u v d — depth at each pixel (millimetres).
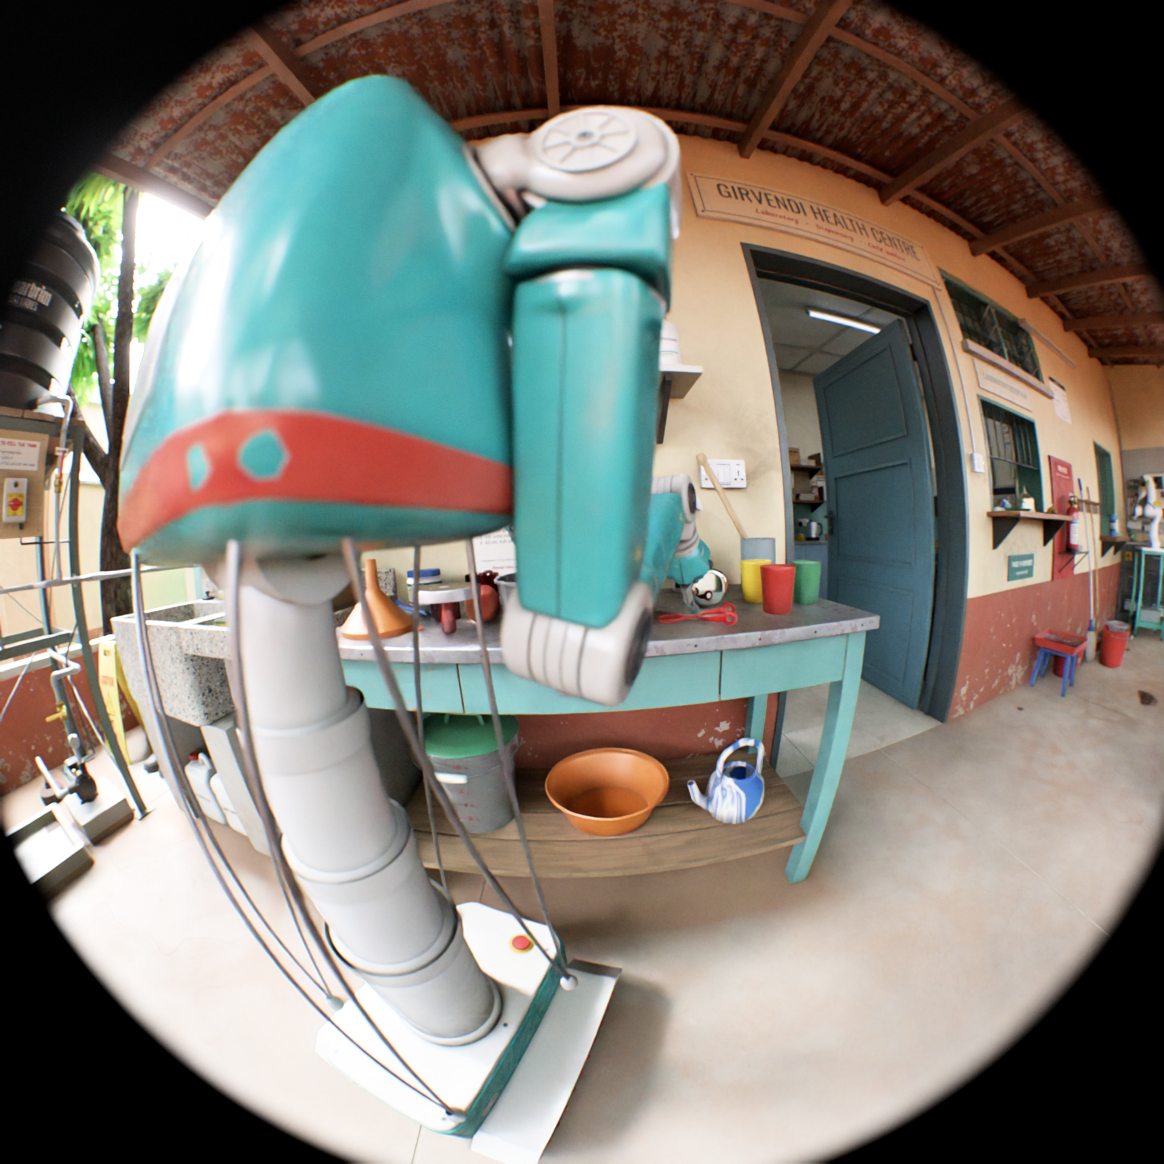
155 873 363
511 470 211
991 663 1192
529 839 801
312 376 89
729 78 544
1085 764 441
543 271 160
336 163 68
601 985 417
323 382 93
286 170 60
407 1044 200
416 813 865
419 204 110
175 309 80
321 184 68
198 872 481
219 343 66
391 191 93
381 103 67
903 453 1461
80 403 1376
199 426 69
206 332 65
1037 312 993
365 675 635
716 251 1033
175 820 626
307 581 212
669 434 1096
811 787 709
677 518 442
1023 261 771
